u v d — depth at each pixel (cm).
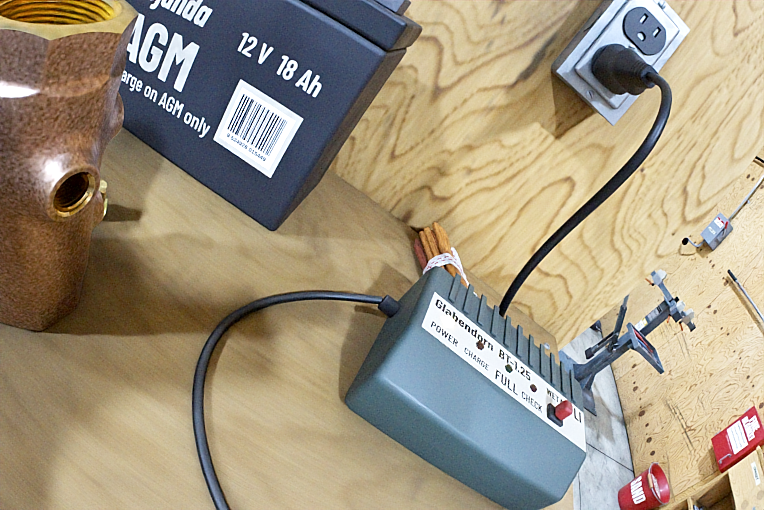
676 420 188.0
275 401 16.6
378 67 18.0
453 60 27.6
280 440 15.4
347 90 18.7
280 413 16.3
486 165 31.1
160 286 17.1
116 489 10.1
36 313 11.1
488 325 20.6
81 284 14.1
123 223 18.0
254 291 20.4
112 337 14.0
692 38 20.3
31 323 11.3
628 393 245.5
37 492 8.0
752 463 93.6
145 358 14.3
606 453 192.1
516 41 25.5
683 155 25.4
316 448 16.0
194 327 16.8
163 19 18.1
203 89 20.1
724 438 136.8
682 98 23.2
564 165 29.2
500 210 32.6
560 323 36.5
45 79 6.2
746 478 91.8
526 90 27.2
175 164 23.1
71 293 12.6
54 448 9.5
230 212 23.4
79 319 13.4
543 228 32.4
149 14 18.0
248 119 20.5
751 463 94.2
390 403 16.6
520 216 32.4
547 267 34.0
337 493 14.9
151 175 21.5
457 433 16.3
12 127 6.3
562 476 16.8
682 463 161.7
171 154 22.7
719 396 164.5
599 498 159.4
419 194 33.8
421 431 16.9
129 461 11.1
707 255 236.9
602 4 21.1
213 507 11.8
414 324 17.4
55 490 8.5
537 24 24.4
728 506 109.1
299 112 19.8
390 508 15.6
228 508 11.7
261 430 15.2
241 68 19.1
